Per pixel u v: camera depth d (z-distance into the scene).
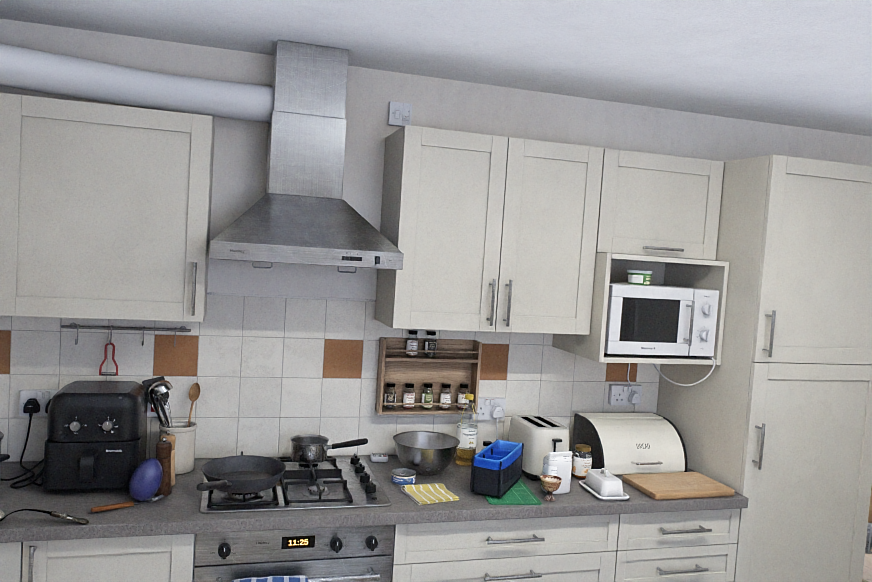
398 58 2.541
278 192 2.423
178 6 2.121
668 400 3.089
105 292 2.226
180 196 2.266
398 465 2.713
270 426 2.707
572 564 2.450
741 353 2.665
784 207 2.594
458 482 2.557
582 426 2.909
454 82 2.807
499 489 2.385
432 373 2.865
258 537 2.143
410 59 2.544
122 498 2.196
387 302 2.578
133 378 2.560
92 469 2.138
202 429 2.639
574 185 2.641
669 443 2.861
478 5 1.948
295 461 2.518
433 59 2.524
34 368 2.469
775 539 2.692
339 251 2.250
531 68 2.560
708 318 2.740
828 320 2.686
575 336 2.809
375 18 2.114
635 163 2.695
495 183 2.546
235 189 2.609
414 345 2.781
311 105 2.437
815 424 2.705
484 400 2.911
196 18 2.226
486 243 2.553
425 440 2.768
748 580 2.662
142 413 2.298
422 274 2.504
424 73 2.731
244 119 2.485
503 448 2.651
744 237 2.678
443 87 2.797
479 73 2.678
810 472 2.715
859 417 2.761
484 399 2.910
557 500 2.434
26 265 2.159
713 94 2.768
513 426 2.779
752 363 2.610
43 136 2.147
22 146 2.133
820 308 2.672
